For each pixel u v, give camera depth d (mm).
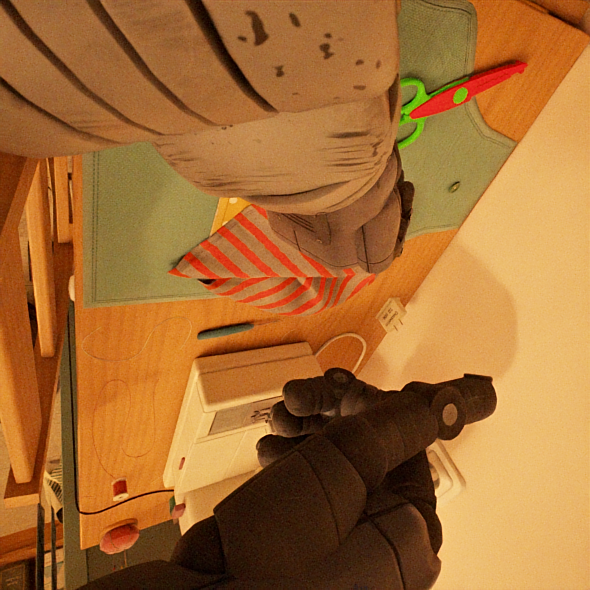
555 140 487
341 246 201
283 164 104
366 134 95
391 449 123
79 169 320
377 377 784
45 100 52
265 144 98
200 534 101
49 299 518
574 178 471
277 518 100
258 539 97
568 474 488
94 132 60
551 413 502
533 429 523
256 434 623
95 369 491
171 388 586
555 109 486
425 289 672
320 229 185
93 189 335
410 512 118
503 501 563
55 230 763
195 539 100
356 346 734
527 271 522
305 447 118
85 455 617
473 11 363
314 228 187
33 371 441
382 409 133
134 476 733
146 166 340
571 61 457
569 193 476
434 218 557
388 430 125
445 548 654
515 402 543
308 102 58
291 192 118
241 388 536
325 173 108
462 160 497
